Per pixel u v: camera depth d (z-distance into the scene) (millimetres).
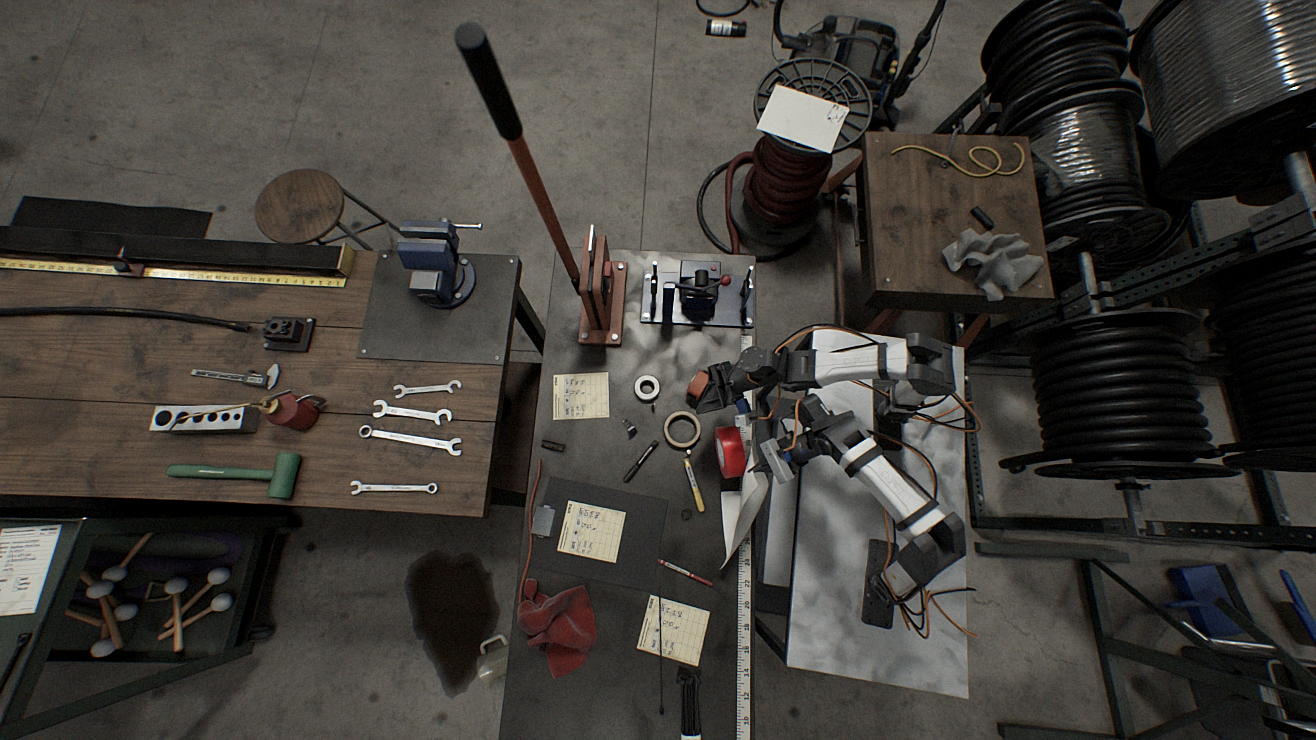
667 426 1349
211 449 1328
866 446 914
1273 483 2114
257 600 1949
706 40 2827
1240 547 2092
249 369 1386
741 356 1052
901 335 2347
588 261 1186
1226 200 2515
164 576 1889
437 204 2559
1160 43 1447
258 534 1898
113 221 2535
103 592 1806
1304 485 2155
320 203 1849
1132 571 2068
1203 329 2213
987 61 2102
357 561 2103
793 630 1184
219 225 2537
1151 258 2167
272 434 1337
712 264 1378
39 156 2645
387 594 2067
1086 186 1645
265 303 1438
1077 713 1937
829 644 1175
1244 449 1210
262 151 2654
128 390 1373
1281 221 1292
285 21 2884
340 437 1333
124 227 2526
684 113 2694
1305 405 1108
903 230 1651
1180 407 1416
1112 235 1674
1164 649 1994
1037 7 1880
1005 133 1902
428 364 1385
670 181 2581
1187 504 2136
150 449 1329
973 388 2277
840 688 1961
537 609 1190
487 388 1365
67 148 2658
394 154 2643
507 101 586
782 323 2368
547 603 1214
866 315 2376
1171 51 1411
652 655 1205
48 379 1383
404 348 1394
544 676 1195
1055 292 2267
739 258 1484
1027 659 1984
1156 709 1941
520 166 710
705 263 1379
